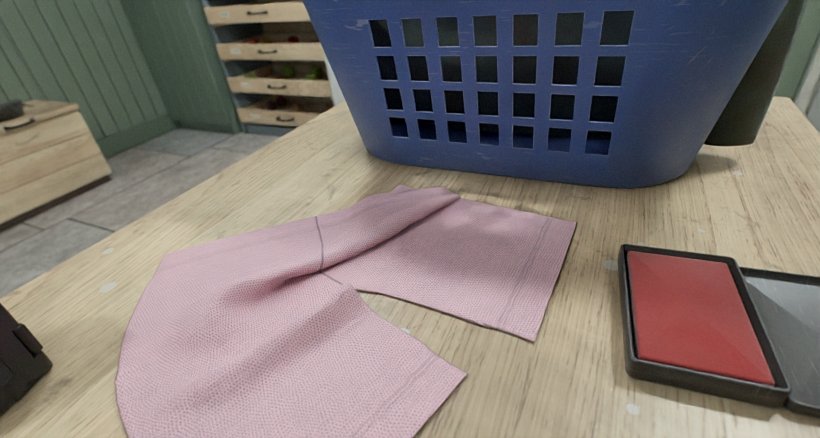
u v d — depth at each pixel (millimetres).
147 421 233
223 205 449
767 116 520
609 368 240
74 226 2001
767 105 395
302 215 416
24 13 2255
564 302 286
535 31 415
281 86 2517
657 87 329
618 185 400
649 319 250
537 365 246
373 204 399
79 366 276
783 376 210
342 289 285
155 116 2989
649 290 270
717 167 424
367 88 438
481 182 441
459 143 439
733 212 356
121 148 2803
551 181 427
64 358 283
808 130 477
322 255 330
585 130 375
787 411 210
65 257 1777
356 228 366
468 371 246
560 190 413
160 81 2899
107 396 254
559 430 212
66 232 1959
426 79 505
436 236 361
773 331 248
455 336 269
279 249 366
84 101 2575
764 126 496
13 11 2212
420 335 273
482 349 259
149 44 2751
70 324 311
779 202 363
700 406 216
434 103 418
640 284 275
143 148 2847
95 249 397
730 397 216
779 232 329
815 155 427
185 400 236
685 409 216
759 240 323
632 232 345
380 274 325
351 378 246
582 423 214
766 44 372
